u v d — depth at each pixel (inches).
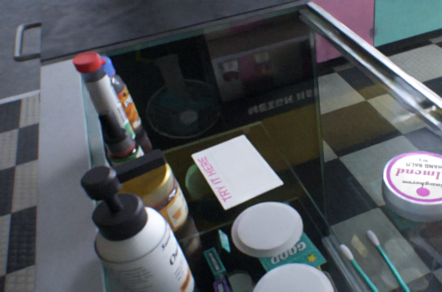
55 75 22.58
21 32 27.99
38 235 14.30
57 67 23.24
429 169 14.20
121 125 15.87
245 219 14.01
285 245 13.21
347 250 12.78
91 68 14.16
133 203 10.06
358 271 12.32
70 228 14.44
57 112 19.88
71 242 13.98
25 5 131.63
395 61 91.49
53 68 23.18
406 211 13.56
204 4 28.73
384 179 14.00
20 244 60.25
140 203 10.08
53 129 18.87
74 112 19.78
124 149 14.62
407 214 13.63
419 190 13.52
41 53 24.75
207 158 16.69
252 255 13.08
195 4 28.84
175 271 11.20
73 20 28.14
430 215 13.39
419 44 96.45
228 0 28.99
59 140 18.23
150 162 9.63
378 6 83.30
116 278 10.60
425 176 13.97
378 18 84.99
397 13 86.16
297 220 13.92
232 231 13.83
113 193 9.30
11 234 61.76
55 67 23.25
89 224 14.52
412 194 13.41
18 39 27.03
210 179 15.79
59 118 19.49
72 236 14.17
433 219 13.54
